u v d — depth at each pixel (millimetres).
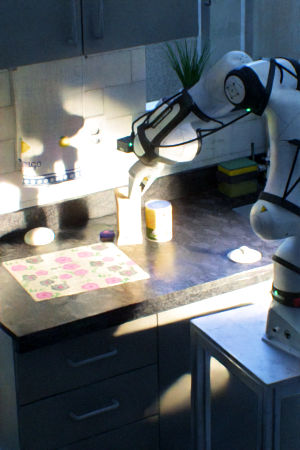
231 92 3003
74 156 3661
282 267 3106
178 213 3868
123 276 3439
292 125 2979
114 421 3407
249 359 3094
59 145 3619
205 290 3402
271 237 3025
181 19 3414
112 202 3859
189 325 3442
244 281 3467
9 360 3211
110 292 3352
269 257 3542
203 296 3405
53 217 3762
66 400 3297
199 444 3407
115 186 3868
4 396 3298
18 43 3175
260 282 3500
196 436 3404
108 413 3387
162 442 3525
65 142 3627
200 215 3849
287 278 3108
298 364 3065
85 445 3379
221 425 3627
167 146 3118
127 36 3340
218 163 3985
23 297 3335
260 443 3067
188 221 3806
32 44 3197
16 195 3690
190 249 3608
